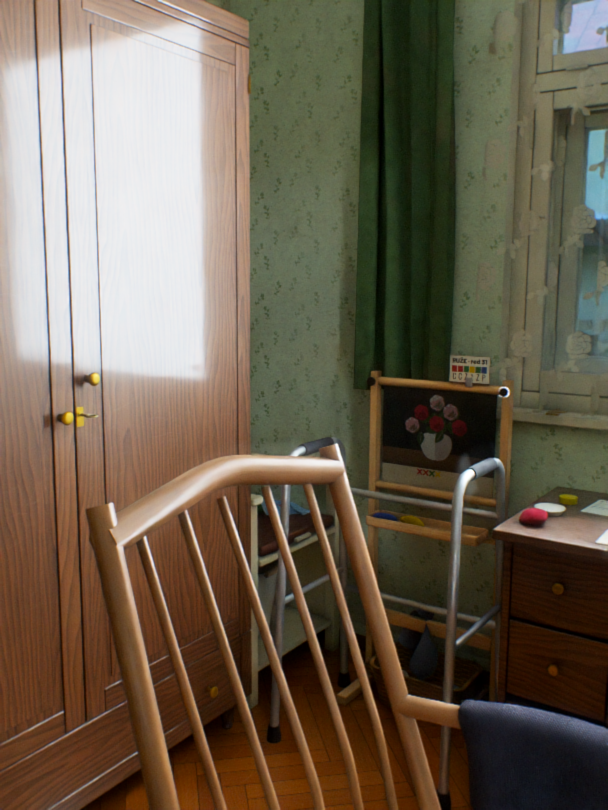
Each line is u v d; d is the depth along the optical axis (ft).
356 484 8.914
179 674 3.052
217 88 6.312
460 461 7.457
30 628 5.262
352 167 8.465
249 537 7.188
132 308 5.765
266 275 9.290
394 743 7.219
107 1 5.330
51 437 5.279
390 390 7.798
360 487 8.888
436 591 8.489
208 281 6.425
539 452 7.659
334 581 3.905
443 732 6.230
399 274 7.718
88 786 5.815
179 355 6.219
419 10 7.205
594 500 6.996
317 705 7.872
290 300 9.135
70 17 5.096
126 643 2.851
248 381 6.973
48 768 5.505
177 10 5.868
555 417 7.398
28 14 4.856
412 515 7.763
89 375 5.400
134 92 5.600
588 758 3.370
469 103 7.648
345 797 6.445
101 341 5.552
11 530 5.070
